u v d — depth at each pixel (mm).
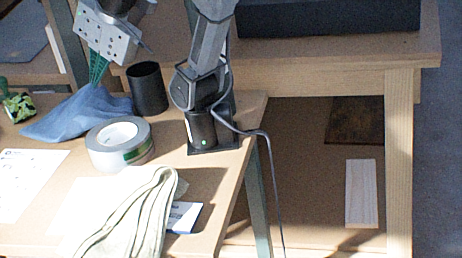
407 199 1532
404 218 1568
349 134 2134
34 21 1811
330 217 1832
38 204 1128
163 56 1461
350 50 1344
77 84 1482
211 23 968
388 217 1578
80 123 1271
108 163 1157
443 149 2337
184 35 1541
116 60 1234
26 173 1215
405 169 1483
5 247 1054
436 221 2038
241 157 1150
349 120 2204
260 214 1466
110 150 1148
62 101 1381
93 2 1242
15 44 1691
